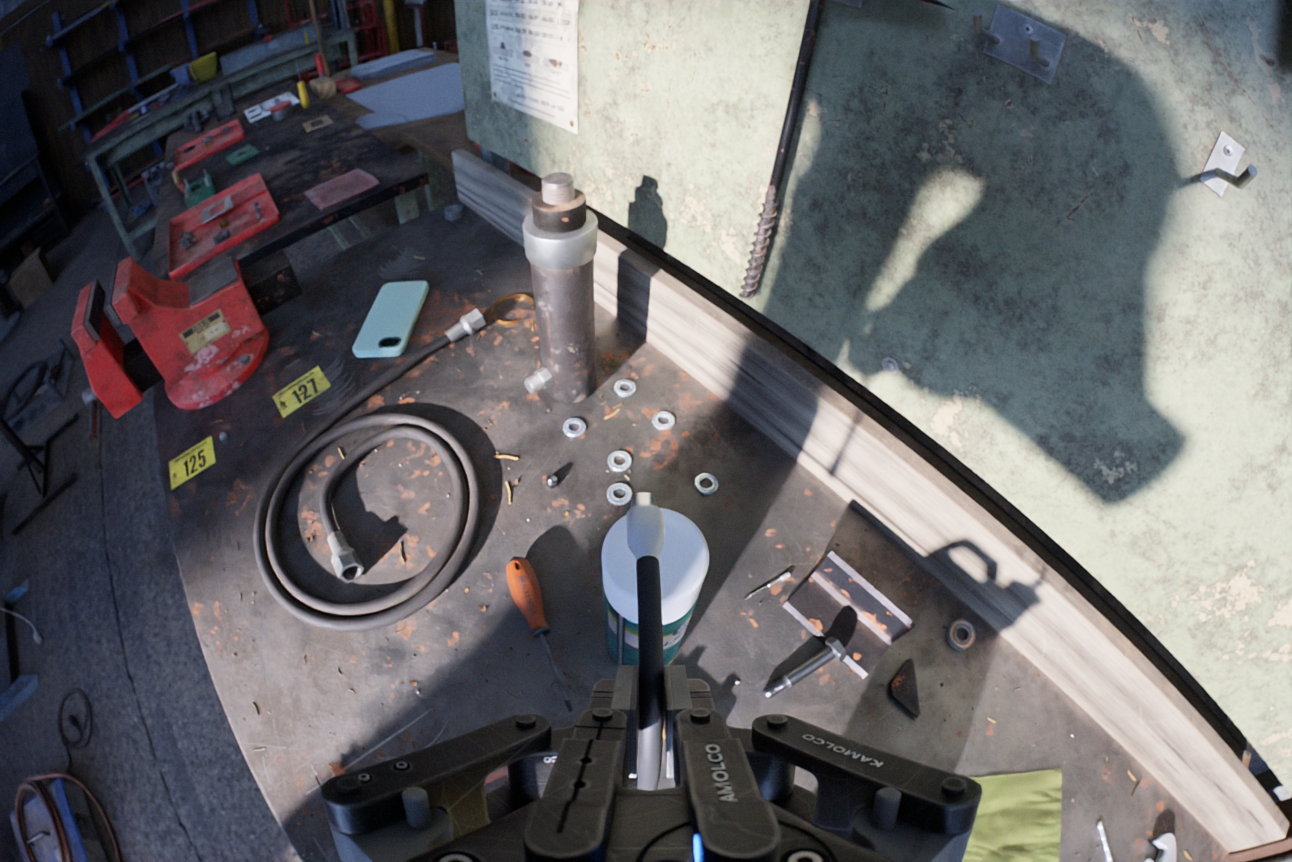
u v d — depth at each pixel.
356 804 0.070
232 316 0.563
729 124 0.424
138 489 1.346
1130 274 0.239
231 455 0.519
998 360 0.352
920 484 0.448
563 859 0.057
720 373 0.594
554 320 0.506
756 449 0.578
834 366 0.677
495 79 0.638
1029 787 0.342
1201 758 0.262
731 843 0.061
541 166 0.678
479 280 0.738
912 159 0.323
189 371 0.549
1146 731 0.321
